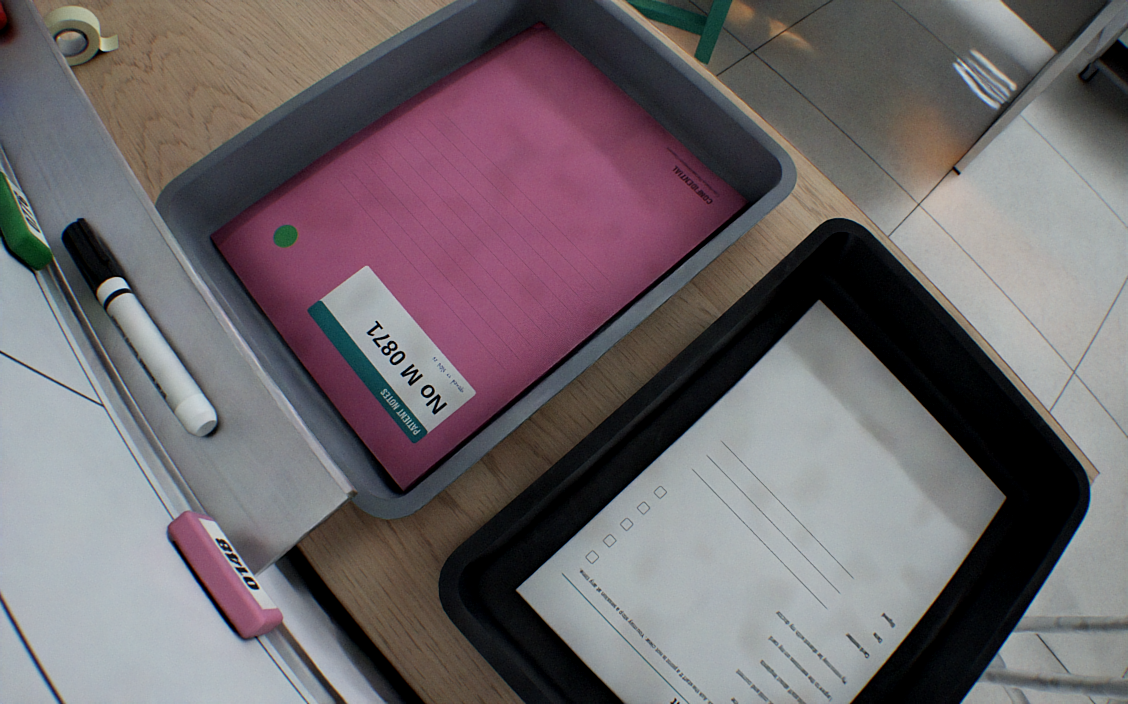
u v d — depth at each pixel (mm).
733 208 514
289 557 436
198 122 513
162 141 505
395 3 570
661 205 509
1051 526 419
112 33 540
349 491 276
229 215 481
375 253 475
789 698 401
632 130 530
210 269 433
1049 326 1575
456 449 443
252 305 462
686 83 502
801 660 410
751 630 414
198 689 166
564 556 421
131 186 313
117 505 206
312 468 285
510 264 482
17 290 241
